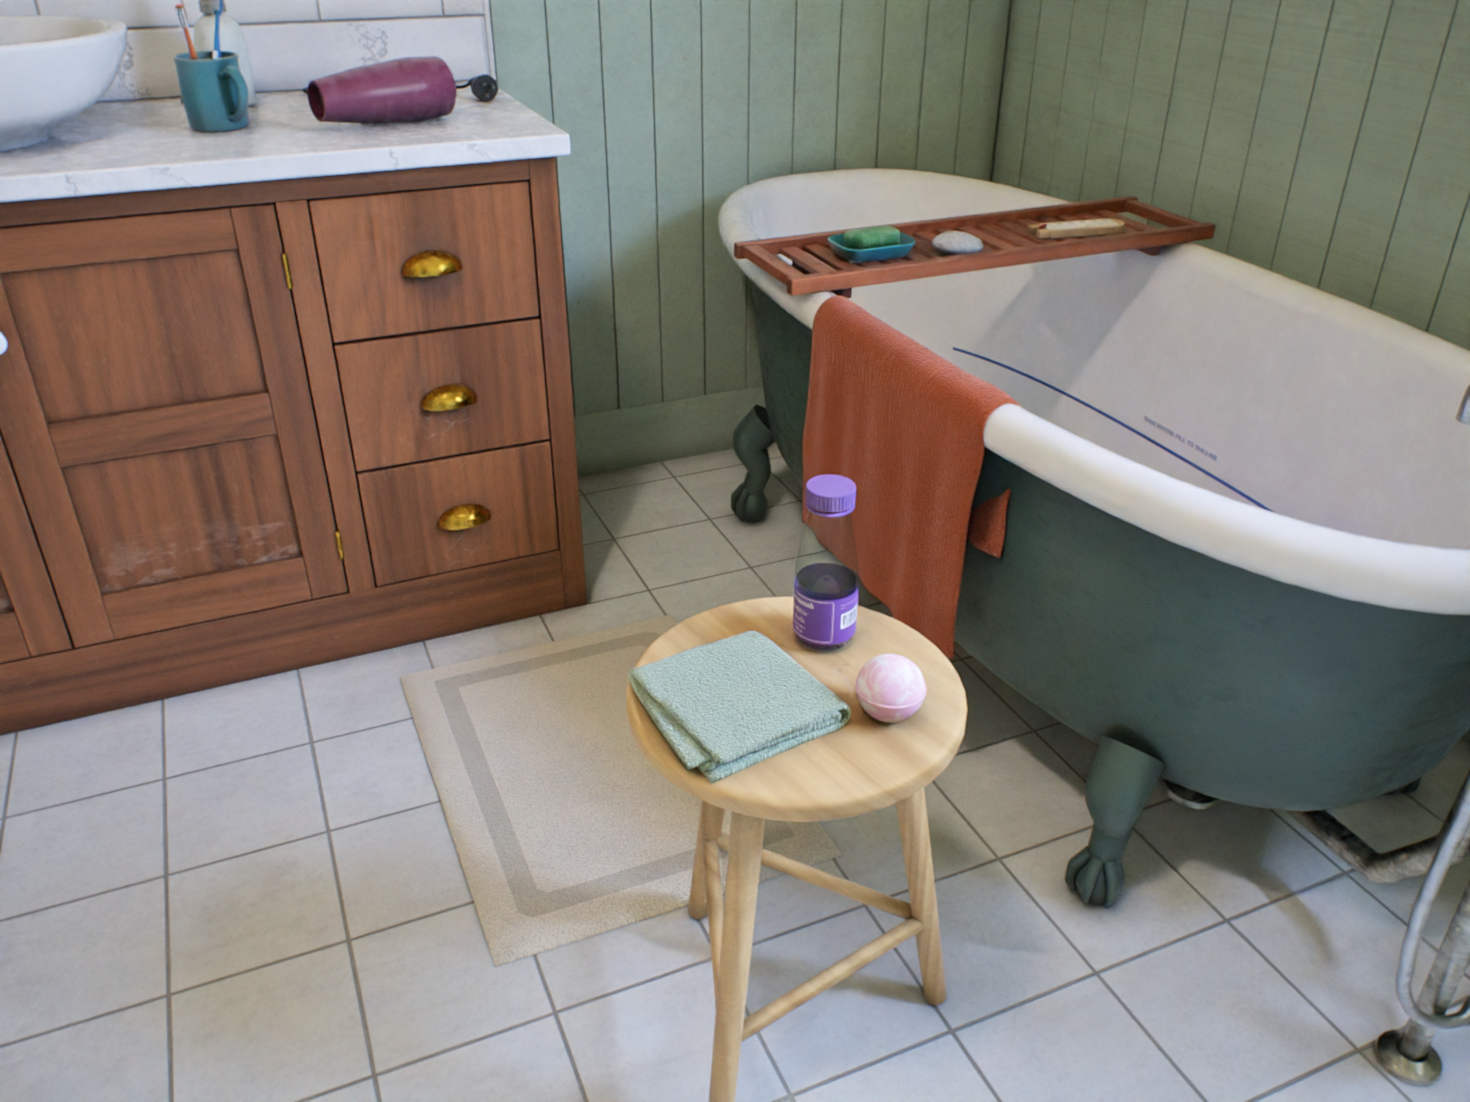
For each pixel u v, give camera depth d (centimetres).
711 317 245.2
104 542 168.4
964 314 234.5
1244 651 122.6
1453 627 113.3
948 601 147.2
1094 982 137.5
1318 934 144.0
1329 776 128.6
